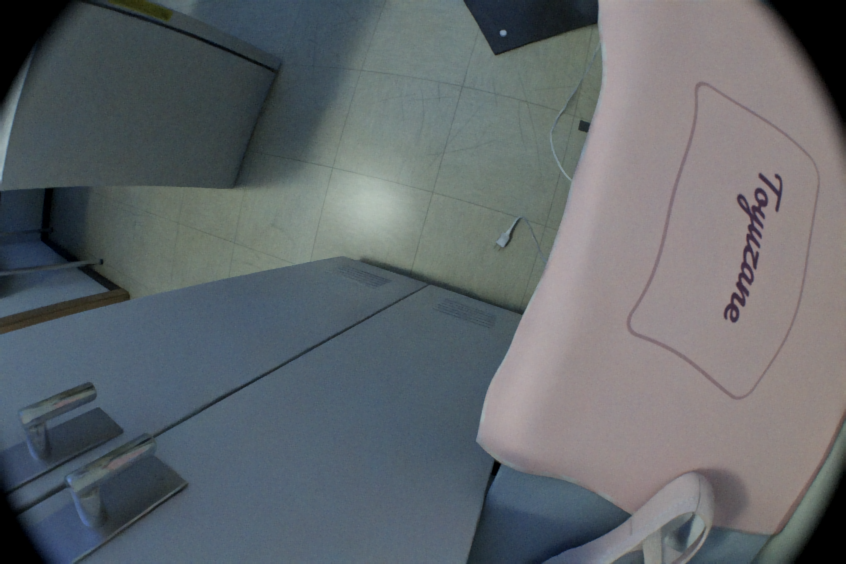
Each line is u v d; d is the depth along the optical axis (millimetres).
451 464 359
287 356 475
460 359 621
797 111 190
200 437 288
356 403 420
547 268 293
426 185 1092
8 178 462
